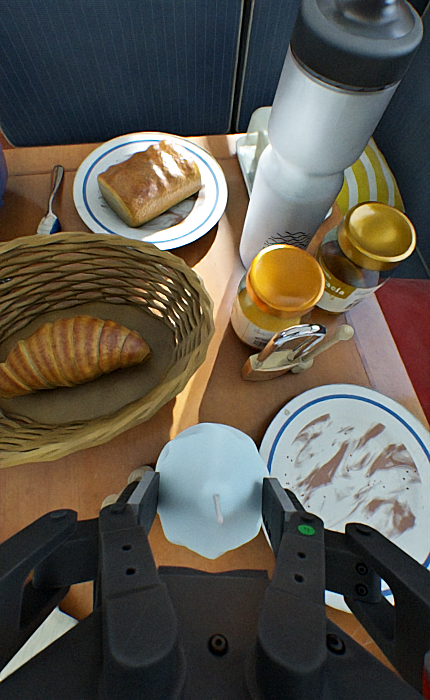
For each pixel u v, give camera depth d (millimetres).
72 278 276
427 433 274
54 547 83
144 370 287
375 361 315
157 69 624
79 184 339
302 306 217
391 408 281
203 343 217
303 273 228
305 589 62
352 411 279
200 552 137
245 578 72
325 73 143
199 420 280
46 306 291
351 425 282
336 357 313
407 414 279
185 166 323
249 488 138
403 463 272
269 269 227
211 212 342
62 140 726
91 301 308
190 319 252
